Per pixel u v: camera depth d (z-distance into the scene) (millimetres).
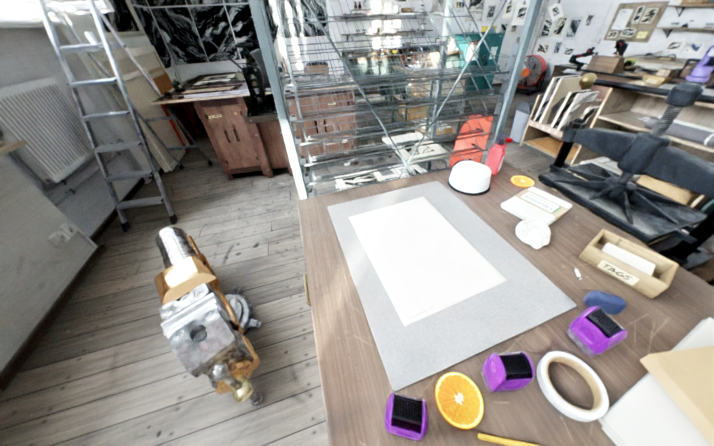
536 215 734
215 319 900
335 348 467
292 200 2430
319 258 648
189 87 2643
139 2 3311
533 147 3029
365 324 502
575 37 4893
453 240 673
